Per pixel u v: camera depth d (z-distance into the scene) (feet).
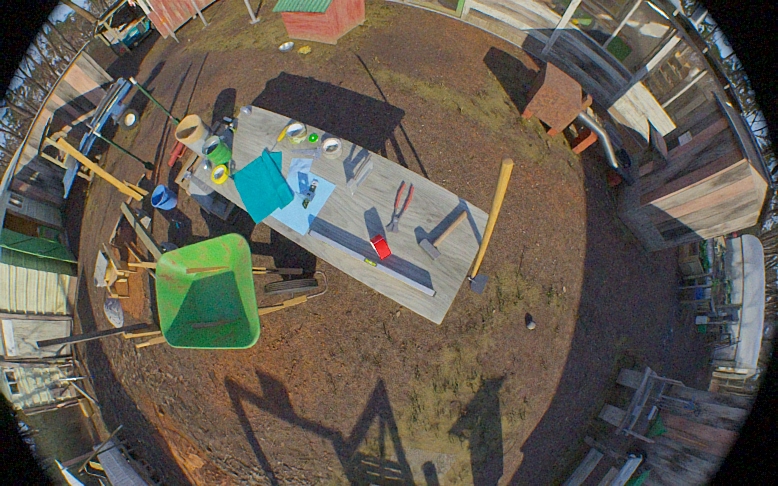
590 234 6.029
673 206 3.490
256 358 5.467
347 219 3.490
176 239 6.007
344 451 5.020
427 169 6.320
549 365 5.380
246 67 7.275
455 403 5.280
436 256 3.267
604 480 2.375
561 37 5.624
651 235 5.187
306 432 5.118
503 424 5.102
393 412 5.255
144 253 5.932
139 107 7.351
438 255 3.270
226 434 4.972
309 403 5.284
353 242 3.435
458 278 3.349
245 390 5.290
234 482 4.523
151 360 5.284
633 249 5.945
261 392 5.301
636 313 5.525
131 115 6.408
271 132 3.771
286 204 3.515
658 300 5.548
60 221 5.776
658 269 5.785
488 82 6.987
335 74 6.982
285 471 4.783
